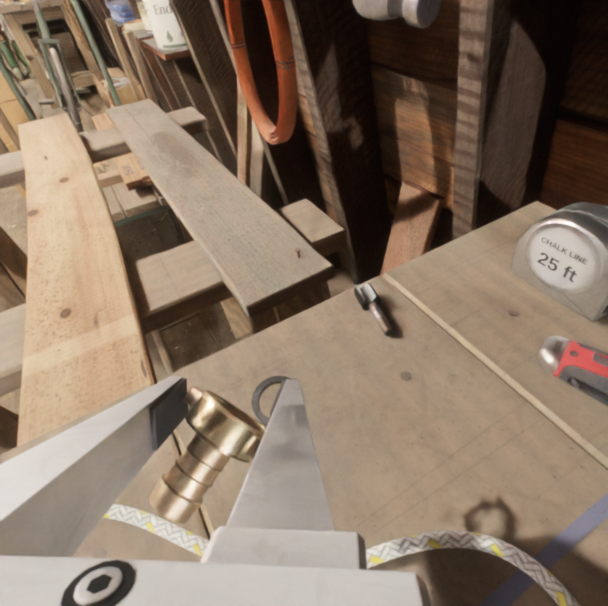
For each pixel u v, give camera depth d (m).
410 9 0.304
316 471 0.100
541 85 0.462
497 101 0.441
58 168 0.899
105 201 0.769
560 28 0.426
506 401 0.254
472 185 0.515
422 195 0.832
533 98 0.468
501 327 0.299
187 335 1.482
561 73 0.468
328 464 0.235
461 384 0.266
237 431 0.148
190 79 1.712
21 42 3.440
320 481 0.095
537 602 0.182
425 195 0.825
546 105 0.487
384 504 0.217
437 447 0.237
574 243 0.277
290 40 0.603
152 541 0.214
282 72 0.622
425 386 0.268
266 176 1.357
